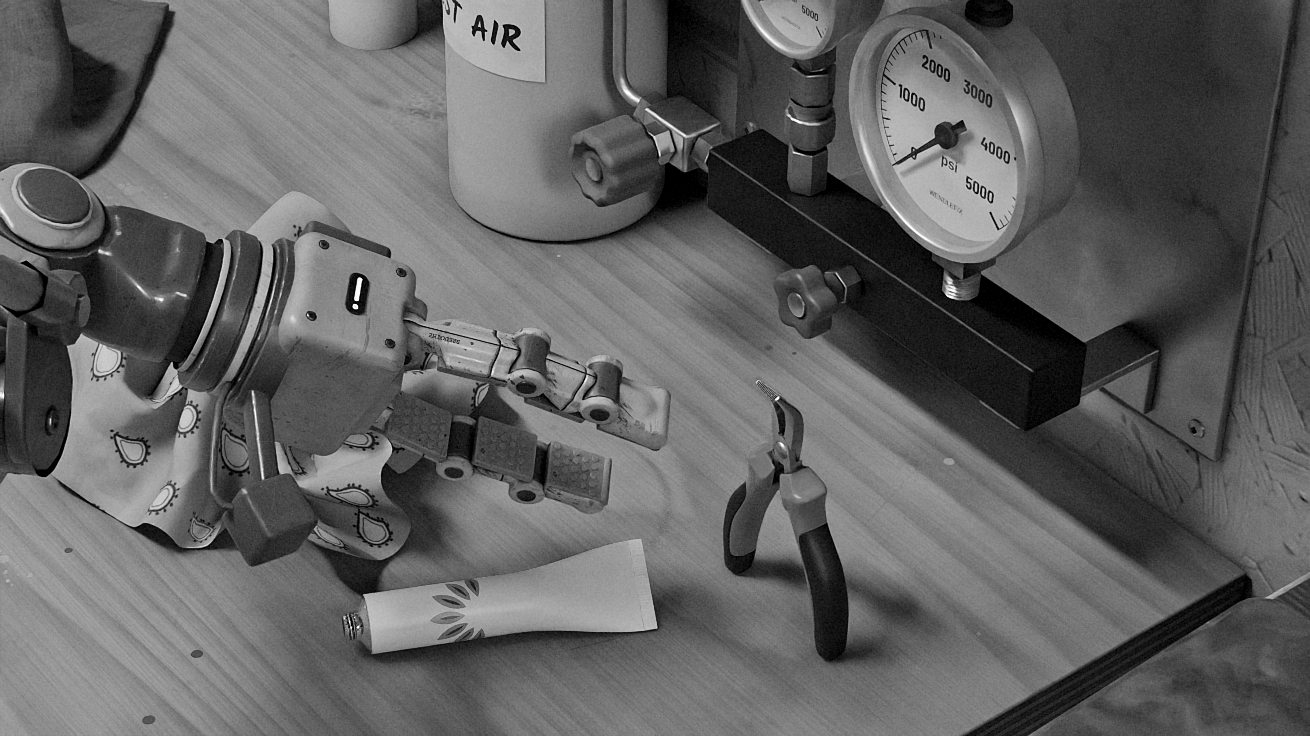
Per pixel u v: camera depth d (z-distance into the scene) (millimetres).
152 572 1236
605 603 1206
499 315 1392
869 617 1220
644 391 1137
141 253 1073
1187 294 1209
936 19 1124
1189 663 1066
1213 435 1229
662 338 1379
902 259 1230
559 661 1195
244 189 1477
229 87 1557
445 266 1424
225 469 1275
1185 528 1275
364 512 1260
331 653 1197
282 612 1217
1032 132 1110
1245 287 1181
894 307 1228
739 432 1321
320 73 1570
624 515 1272
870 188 1333
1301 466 1200
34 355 972
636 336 1380
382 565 1242
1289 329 1176
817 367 1362
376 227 1451
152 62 1577
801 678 1189
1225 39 1136
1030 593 1234
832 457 1307
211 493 1059
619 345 1374
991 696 1182
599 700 1177
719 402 1339
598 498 1173
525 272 1421
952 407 1339
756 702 1177
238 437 1279
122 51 1570
